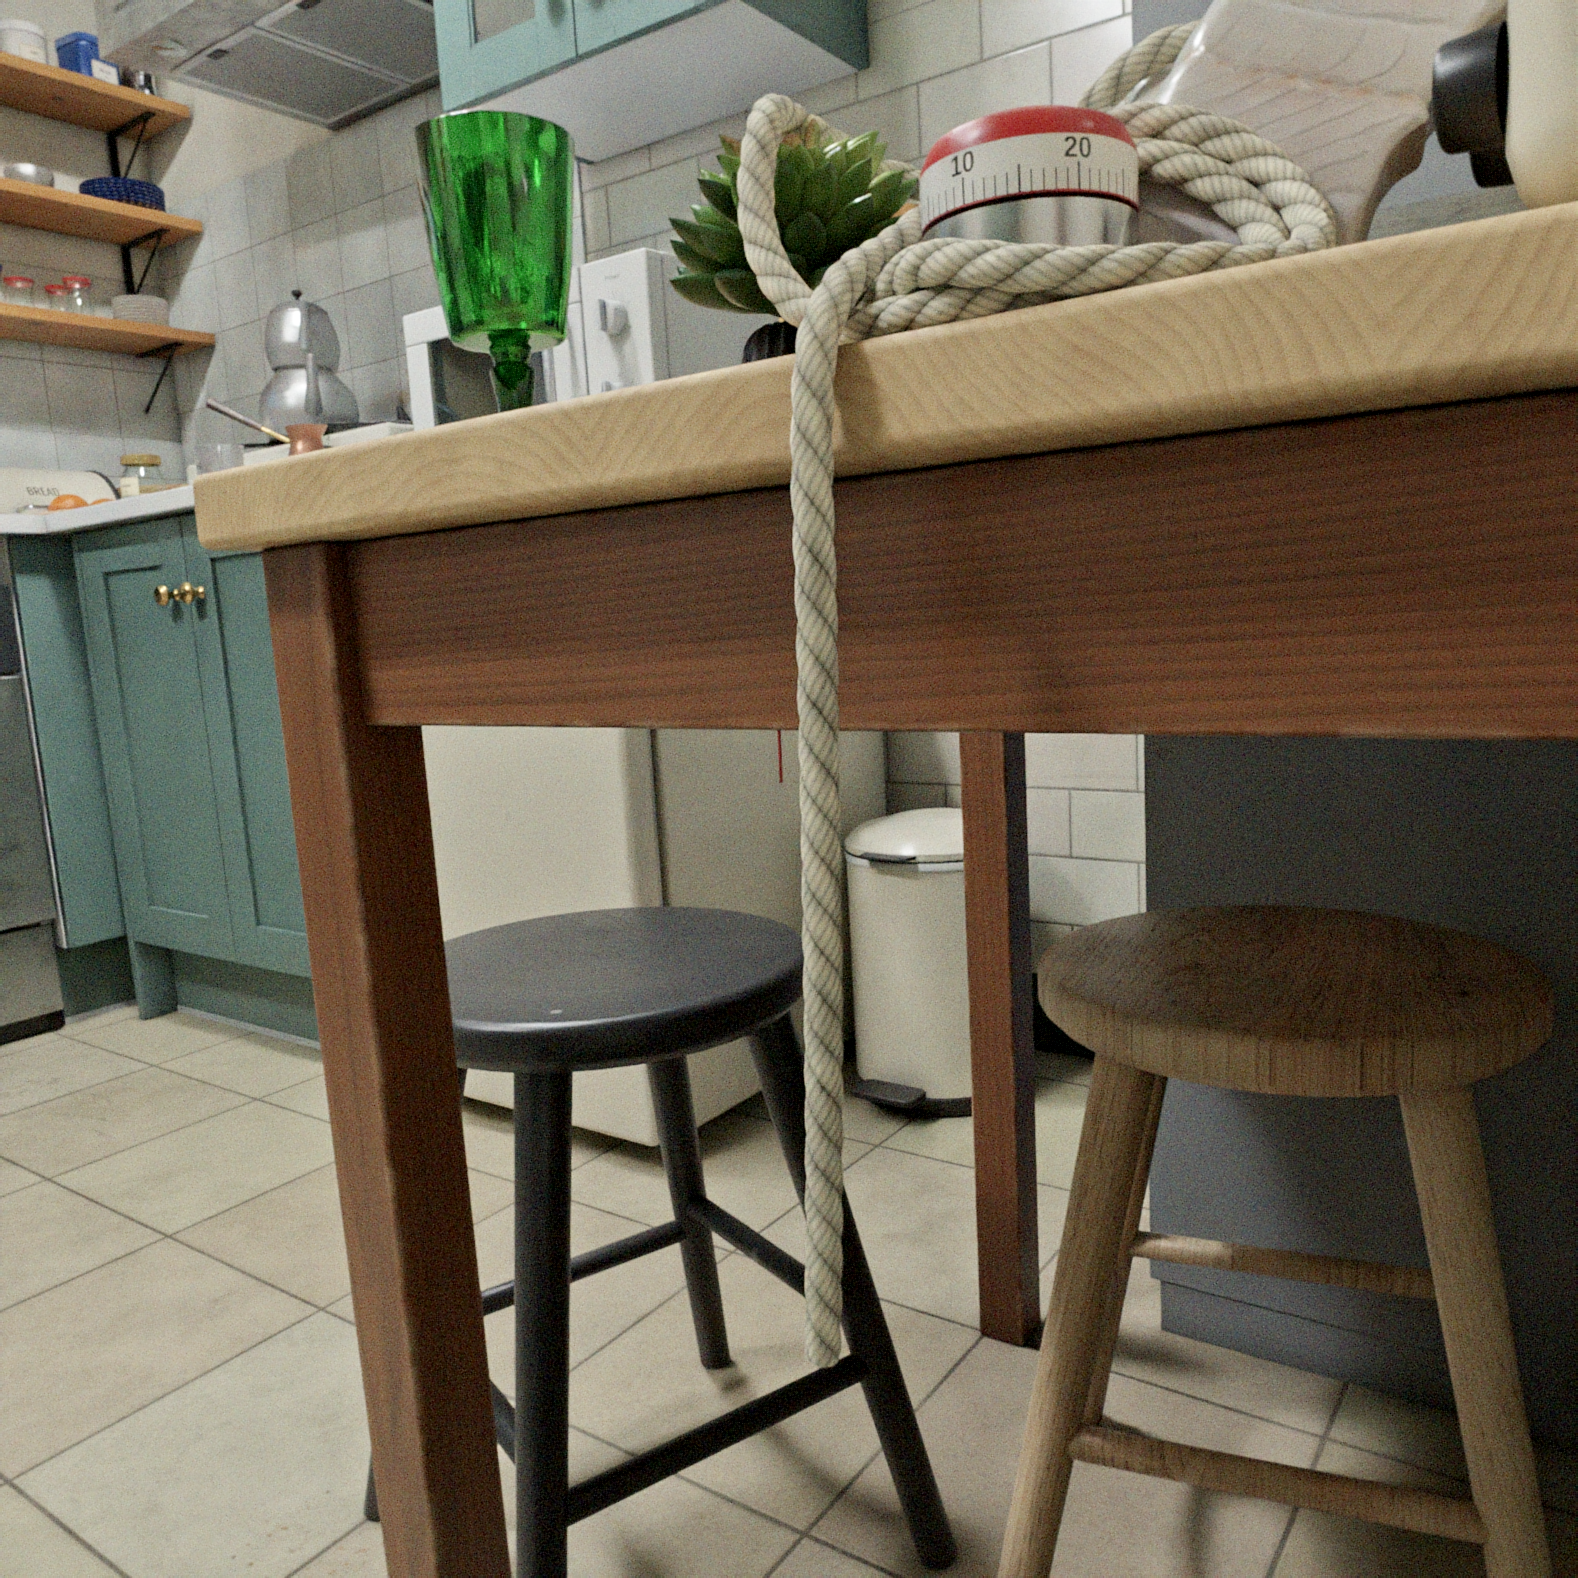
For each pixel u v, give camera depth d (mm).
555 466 401
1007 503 346
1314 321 267
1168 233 369
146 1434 1073
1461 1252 639
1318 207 331
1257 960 771
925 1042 1634
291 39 2046
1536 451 273
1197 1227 1106
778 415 349
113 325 2575
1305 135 356
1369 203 348
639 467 381
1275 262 271
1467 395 275
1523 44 284
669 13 1586
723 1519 936
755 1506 948
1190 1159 1100
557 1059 716
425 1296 569
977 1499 942
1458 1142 641
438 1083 571
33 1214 1506
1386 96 351
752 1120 1671
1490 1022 634
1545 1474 929
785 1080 831
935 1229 1353
